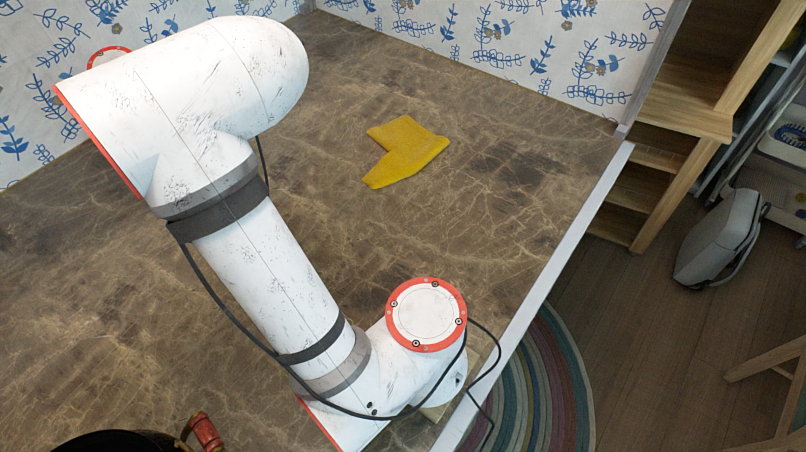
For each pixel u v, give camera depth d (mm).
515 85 1306
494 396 1649
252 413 757
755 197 1693
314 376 532
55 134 1110
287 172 1101
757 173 2102
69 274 928
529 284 903
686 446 1543
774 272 1962
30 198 1058
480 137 1171
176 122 382
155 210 418
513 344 830
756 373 1693
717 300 1882
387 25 1447
